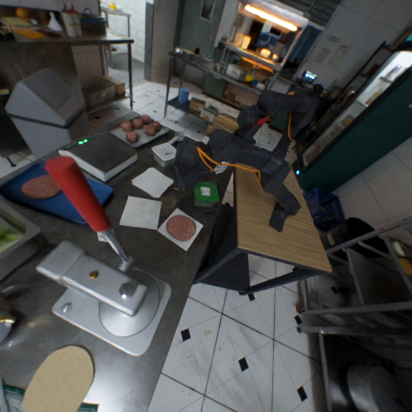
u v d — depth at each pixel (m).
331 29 2.909
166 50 3.718
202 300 1.265
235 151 0.434
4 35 1.099
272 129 3.901
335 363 1.032
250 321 1.265
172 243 0.558
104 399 0.320
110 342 0.356
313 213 2.054
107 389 0.328
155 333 0.403
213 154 0.435
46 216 0.500
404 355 1.110
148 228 0.567
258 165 0.498
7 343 0.329
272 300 1.411
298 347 1.243
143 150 0.815
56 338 0.352
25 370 0.315
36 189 0.529
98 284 0.259
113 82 2.315
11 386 0.298
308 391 1.097
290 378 1.114
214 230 1.392
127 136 0.789
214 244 1.310
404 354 1.112
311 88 3.391
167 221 0.599
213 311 1.239
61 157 0.149
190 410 0.907
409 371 1.059
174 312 0.440
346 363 1.048
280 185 0.557
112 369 0.347
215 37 3.519
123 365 0.355
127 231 0.541
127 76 3.527
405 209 1.494
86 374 0.327
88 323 0.365
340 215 2.068
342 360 1.053
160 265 0.504
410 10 2.510
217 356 1.083
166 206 0.645
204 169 0.478
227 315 1.248
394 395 0.858
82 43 1.526
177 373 0.983
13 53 1.154
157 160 0.779
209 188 0.690
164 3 3.005
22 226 0.405
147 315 0.335
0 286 0.377
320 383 1.141
